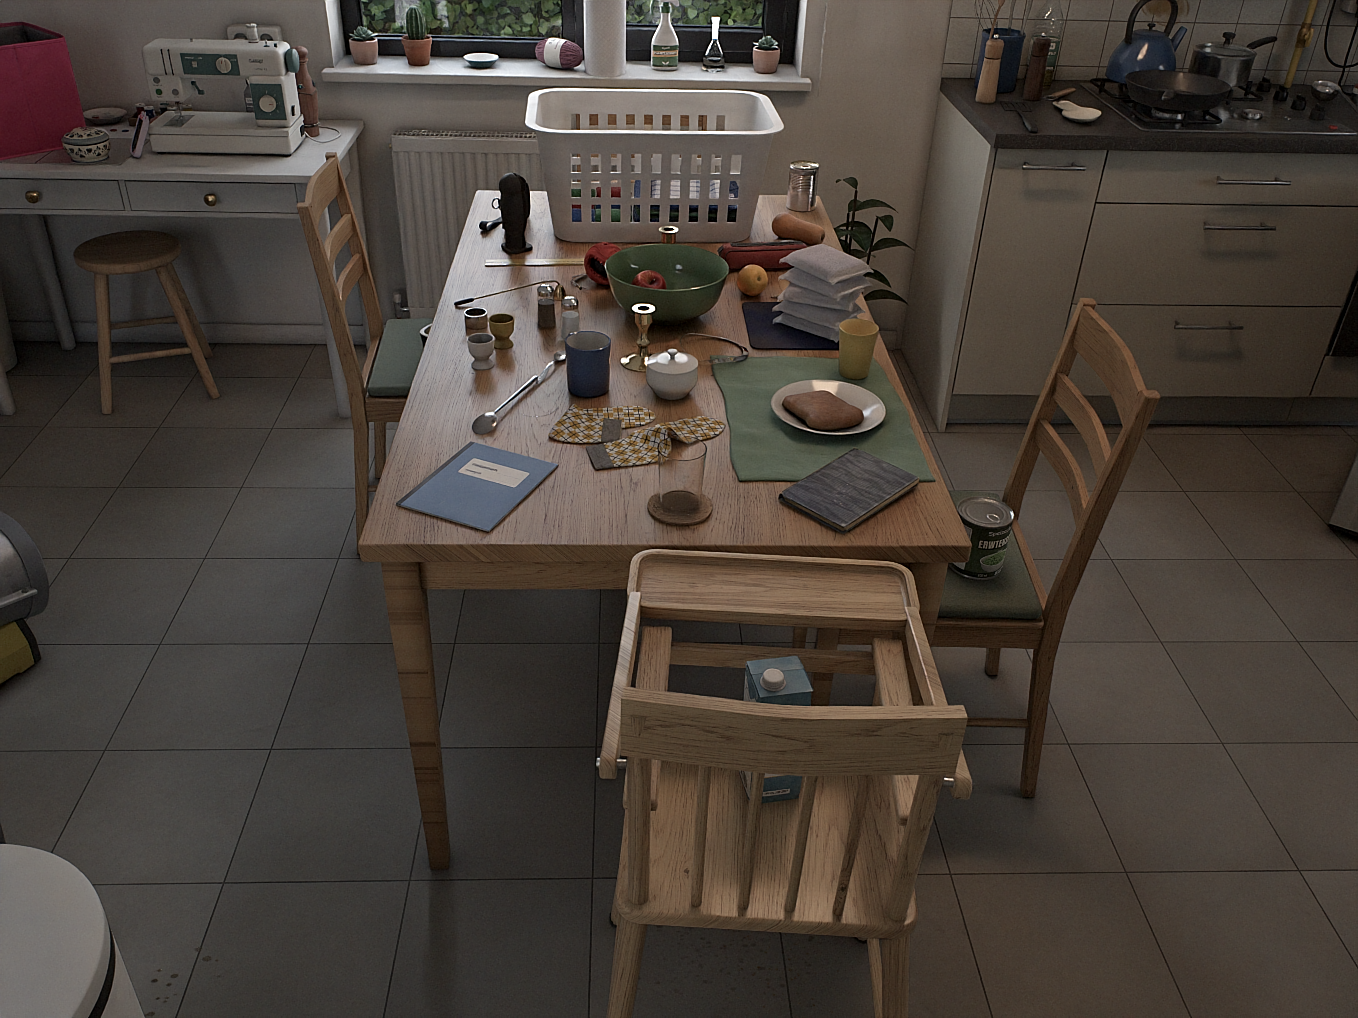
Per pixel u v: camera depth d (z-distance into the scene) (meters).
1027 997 1.912
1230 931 2.033
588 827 2.186
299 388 3.632
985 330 3.327
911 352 3.848
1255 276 3.265
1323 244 3.219
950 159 3.400
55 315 3.743
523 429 1.944
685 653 1.546
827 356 2.215
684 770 1.560
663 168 2.577
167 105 3.151
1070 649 2.667
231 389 3.613
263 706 2.434
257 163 3.116
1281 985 1.946
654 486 1.805
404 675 1.825
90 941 1.164
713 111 2.840
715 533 1.701
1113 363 1.967
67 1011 1.103
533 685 2.513
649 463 1.863
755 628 2.698
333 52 3.414
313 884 2.060
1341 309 3.354
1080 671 2.603
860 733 1.149
